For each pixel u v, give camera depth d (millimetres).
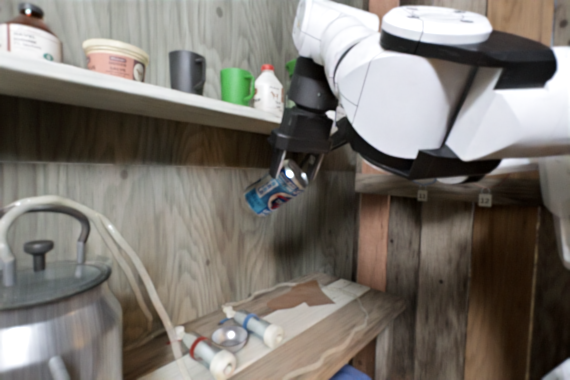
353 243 1430
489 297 1061
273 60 931
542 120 206
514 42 205
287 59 980
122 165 619
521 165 669
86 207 574
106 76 420
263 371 574
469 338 1106
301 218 1084
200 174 759
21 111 496
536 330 974
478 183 1044
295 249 1068
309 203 1115
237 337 678
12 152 491
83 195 570
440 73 212
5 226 489
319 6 370
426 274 1206
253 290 922
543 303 961
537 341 973
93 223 585
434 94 222
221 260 824
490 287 1058
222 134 803
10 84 416
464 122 230
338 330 729
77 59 550
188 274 749
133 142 633
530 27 970
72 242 560
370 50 245
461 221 1116
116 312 396
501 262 1035
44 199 526
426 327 1210
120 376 405
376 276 1352
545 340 959
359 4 1308
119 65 466
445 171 246
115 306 402
